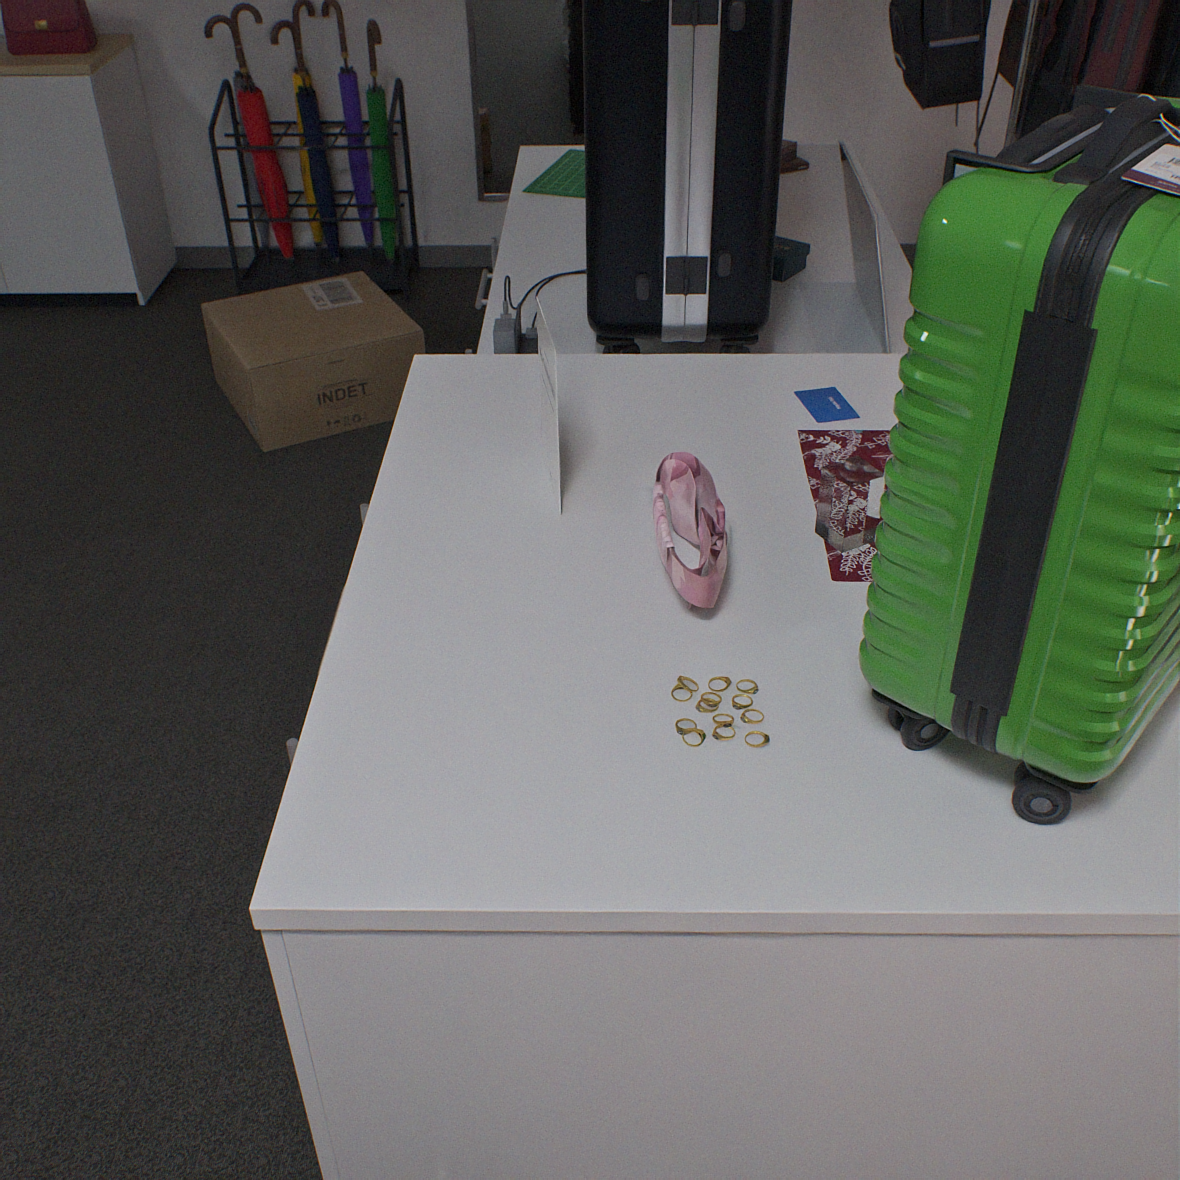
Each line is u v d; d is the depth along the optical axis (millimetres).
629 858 1064
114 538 3245
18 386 3946
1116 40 2285
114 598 3035
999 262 843
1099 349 824
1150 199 815
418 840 1083
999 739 1028
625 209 1765
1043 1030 1112
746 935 1044
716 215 1768
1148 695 1004
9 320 4351
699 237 1780
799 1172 1251
